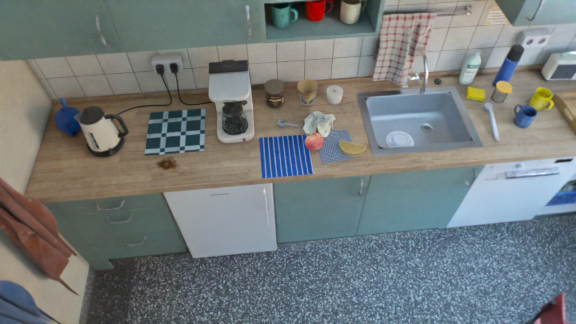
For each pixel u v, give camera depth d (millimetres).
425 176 2222
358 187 2240
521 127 2230
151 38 1705
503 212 2670
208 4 1611
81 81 2246
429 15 2067
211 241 2560
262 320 2535
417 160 2114
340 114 2300
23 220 1783
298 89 2270
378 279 2686
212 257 2776
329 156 2126
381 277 2694
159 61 2129
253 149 2156
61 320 2240
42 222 1914
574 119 2208
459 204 2513
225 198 2191
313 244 2831
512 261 2757
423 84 2124
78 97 2333
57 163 2104
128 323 2524
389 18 2056
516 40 2332
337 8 1902
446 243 2834
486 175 2287
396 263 2750
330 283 2671
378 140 2411
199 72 2282
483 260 2761
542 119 2278
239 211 2311
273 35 1786
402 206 2458
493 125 2222
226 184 2045
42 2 1533
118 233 2367
